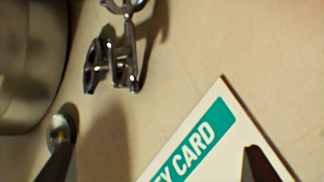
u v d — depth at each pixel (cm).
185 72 35.0
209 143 32.8
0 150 52.6
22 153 49.4
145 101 37.6
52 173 9.2
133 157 38.1
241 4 32.0
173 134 35.2
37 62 43.2
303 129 28.4
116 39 40.5
